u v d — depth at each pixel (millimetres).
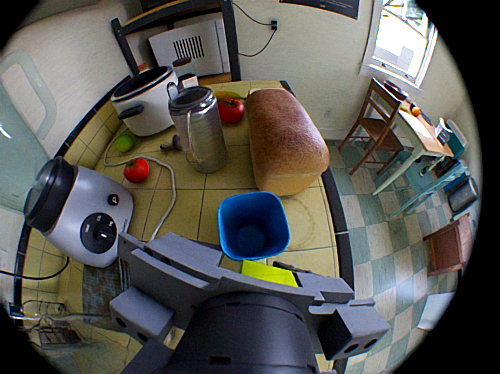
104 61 339
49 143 215
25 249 114
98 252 165
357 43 580
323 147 160
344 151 1339
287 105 204
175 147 317
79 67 250
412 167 629
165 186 289
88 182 175
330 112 1180
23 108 118
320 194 233
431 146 377
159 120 344
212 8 574
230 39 395
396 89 621
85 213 160
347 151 1333
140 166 276
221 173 287
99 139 382
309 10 509
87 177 177
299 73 939
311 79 959
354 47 618
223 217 154
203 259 81
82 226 149
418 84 527
